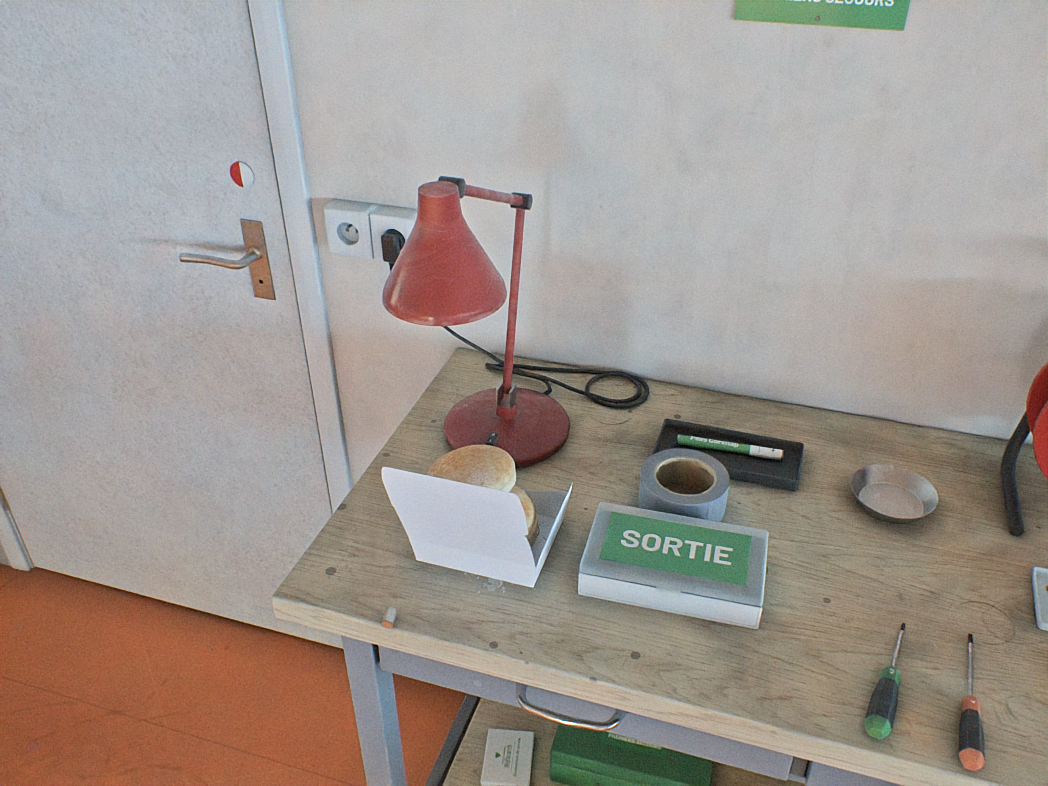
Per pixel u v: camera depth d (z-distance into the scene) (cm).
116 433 199.4
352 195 147.6
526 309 149.0
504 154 135.5
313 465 185.3
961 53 110.2
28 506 225.2
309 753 194.9
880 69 113.8
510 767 162.9
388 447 134.1
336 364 168.3
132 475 205.7
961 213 120.0
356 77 136.2
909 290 127.7
